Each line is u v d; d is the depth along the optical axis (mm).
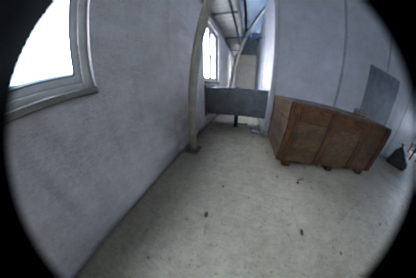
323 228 395
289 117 776
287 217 534
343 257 196
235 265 343
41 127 141
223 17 1388
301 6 583
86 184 324
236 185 821
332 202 528
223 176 914
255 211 611
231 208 646
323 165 887
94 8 158
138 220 524
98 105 363
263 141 1459
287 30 822
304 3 544
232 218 582
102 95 371
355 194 498
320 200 577
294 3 595
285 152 908
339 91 889
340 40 585
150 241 426
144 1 344
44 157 154
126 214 541
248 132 1731
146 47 524
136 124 615
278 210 592
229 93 1563
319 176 792
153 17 464
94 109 348
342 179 687
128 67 462
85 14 152
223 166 1029
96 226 331
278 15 758
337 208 471
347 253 200
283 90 1208
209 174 937
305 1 522
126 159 566
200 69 1353
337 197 547
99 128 387
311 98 1105
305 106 688
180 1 598
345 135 623
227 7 1092
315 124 712
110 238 373
